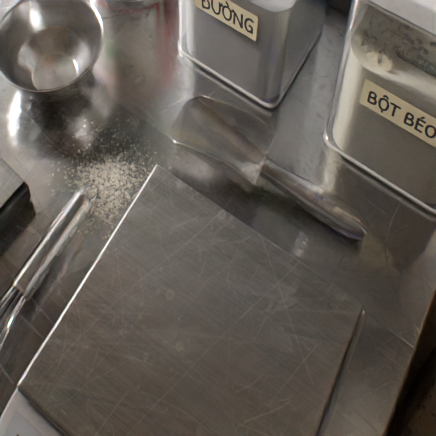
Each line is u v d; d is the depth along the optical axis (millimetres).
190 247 537
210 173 645
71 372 482
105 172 648
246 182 604
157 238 542
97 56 667
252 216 617
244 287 517
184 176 644
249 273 523
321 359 484
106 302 512
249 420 461
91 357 488
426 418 935
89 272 526
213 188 635
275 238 604
